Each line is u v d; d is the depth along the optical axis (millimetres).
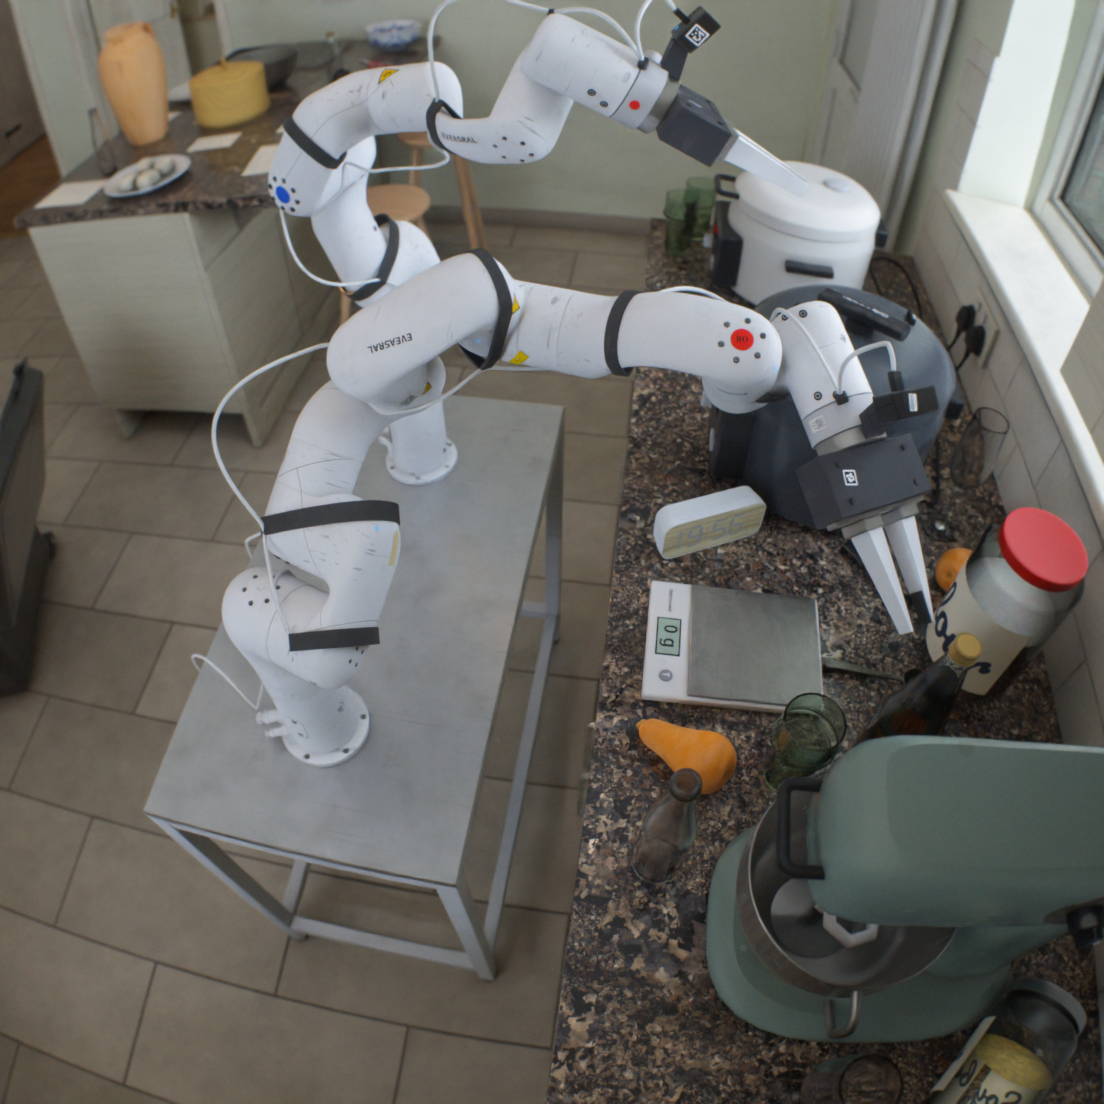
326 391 819
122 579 2168
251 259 2222
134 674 1972
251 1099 1354
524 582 1230
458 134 742
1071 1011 604
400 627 1167
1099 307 416
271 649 804
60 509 2342
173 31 3362
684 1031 702
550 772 1846
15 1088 1287
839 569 1059
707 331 669
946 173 1397
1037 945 604
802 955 705
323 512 781
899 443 718
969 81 1240
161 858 1669
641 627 996
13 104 4406
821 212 1244
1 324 3084
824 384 697
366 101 805
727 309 671
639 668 960
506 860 1579
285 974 1528
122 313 2096
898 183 1603
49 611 2090
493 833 1750
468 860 1709
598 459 2481
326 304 2853
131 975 1491
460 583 1218
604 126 3013
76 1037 1385
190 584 2161
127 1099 1318
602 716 920
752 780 871
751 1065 679
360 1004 1500
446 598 1201
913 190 1628
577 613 2124
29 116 4622
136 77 1878
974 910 489
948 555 1007
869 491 694
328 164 829
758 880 730
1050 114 1166
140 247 1906
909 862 467
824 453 716
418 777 1023
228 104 2059
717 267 1401
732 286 1429
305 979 1525
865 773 510
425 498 1325
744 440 1050
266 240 2293
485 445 1405
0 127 4356
